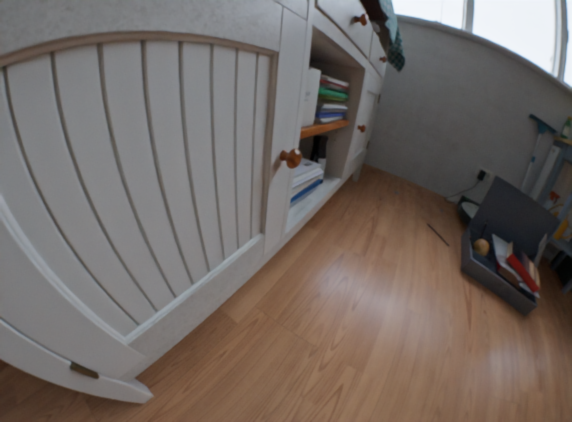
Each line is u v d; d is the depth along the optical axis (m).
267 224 0.347
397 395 0.262
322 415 0.252
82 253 0.114
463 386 0.223
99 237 0.124
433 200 1.034
